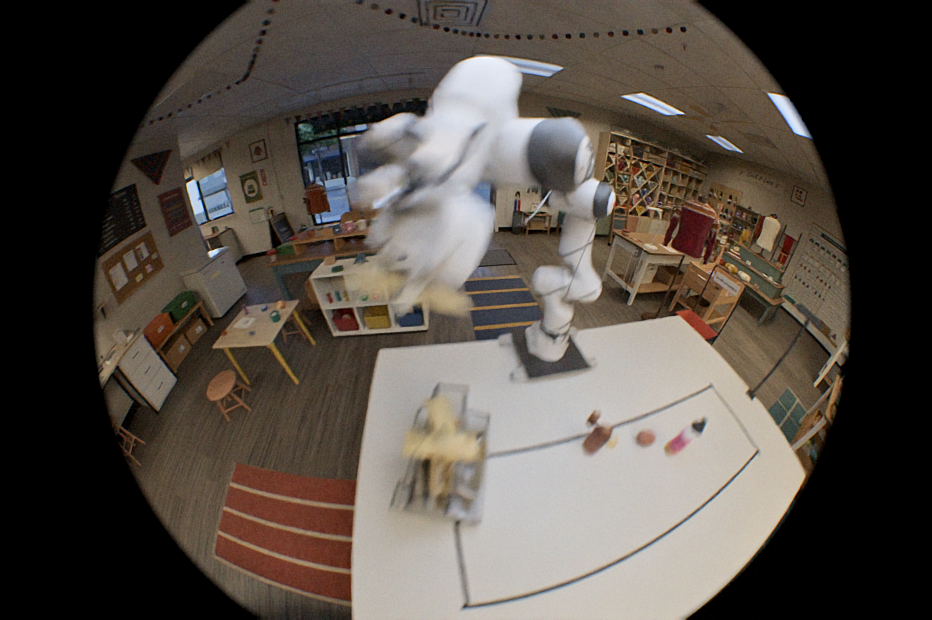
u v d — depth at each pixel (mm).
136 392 797
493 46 1640
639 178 4180
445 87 199
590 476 591
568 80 2394
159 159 1107
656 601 216
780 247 2511
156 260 1432
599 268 3521
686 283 2267
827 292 1412
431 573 382
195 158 2544
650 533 401
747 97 854
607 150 3725
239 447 1122
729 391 749
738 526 283
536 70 2205
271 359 1878
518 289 2935
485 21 1159
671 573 272
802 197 1677
